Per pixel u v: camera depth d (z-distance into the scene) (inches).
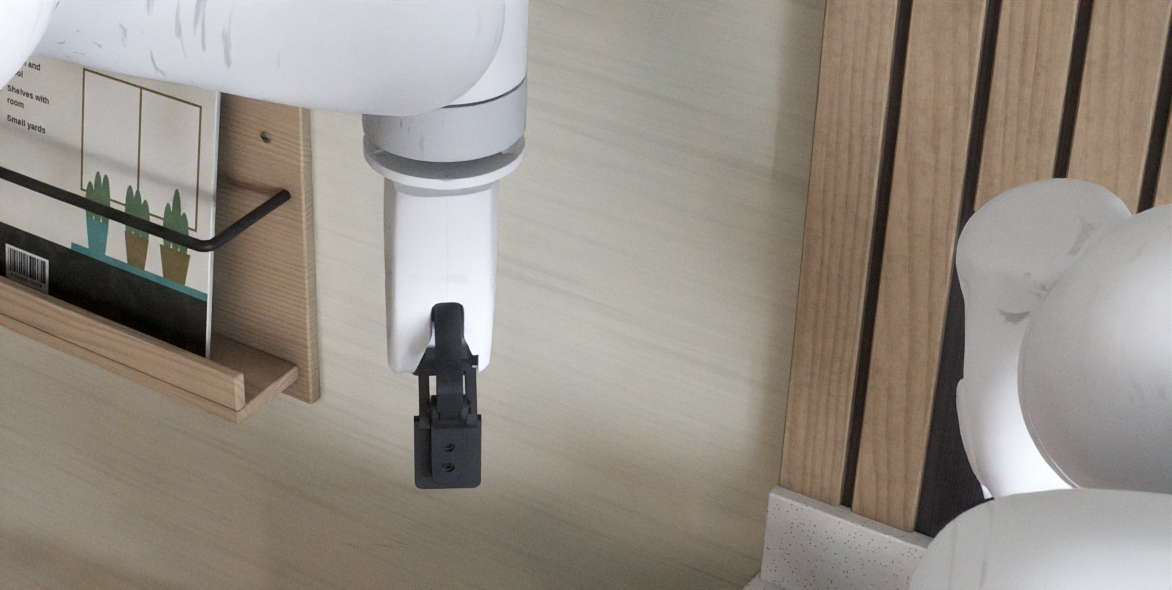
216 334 62.91
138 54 31.13
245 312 61.93
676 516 57.68
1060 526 17.94
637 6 50.97
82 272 62.51
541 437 58.91
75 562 73.07
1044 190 34.47
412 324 39.77
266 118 58.03
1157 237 21.14
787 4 48.86
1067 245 33.11
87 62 31.40
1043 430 24.32
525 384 58.32
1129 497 18.40
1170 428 20.68
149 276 61.18
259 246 60.40
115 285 61.99
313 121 57.97
